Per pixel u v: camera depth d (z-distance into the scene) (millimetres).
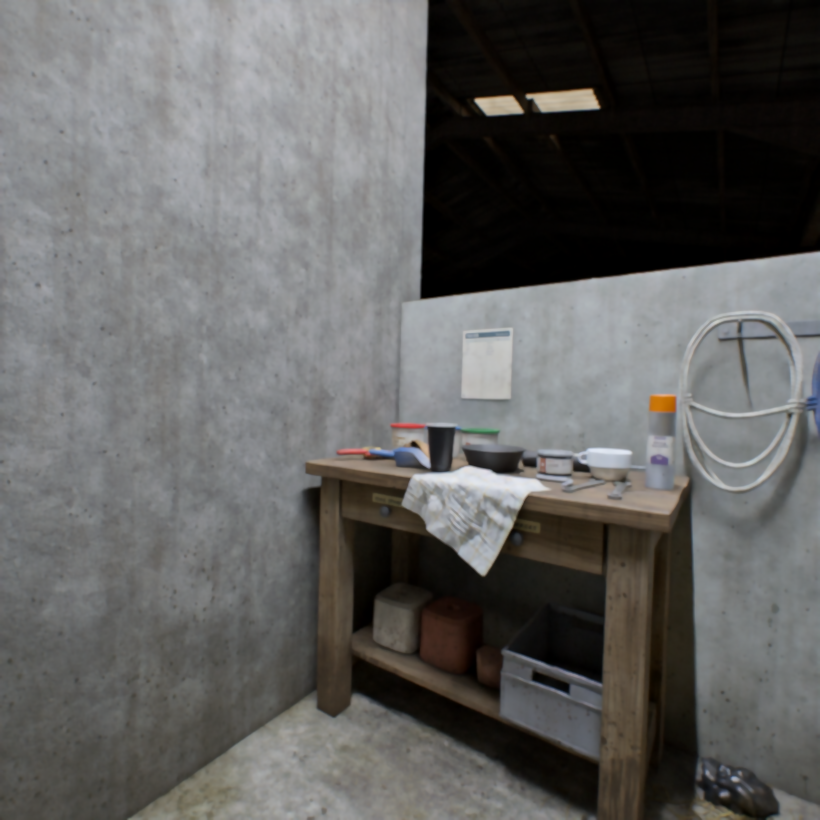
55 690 1026
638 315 1498
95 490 1076
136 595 1161
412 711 1593
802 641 1273
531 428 1705
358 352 1817
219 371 1326
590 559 1071
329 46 1628
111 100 1073
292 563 1579
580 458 1452
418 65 2077
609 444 1552
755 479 1329
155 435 1184
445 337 1910
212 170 1285
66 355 1019
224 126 1309
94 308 1060
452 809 1216
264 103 1416
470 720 1555
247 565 1429
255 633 1464
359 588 1877
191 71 1225
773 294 1301
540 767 1363
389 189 1938
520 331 1725
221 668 1368
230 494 1371
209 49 1264
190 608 1281
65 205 1007
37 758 1004
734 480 1357
